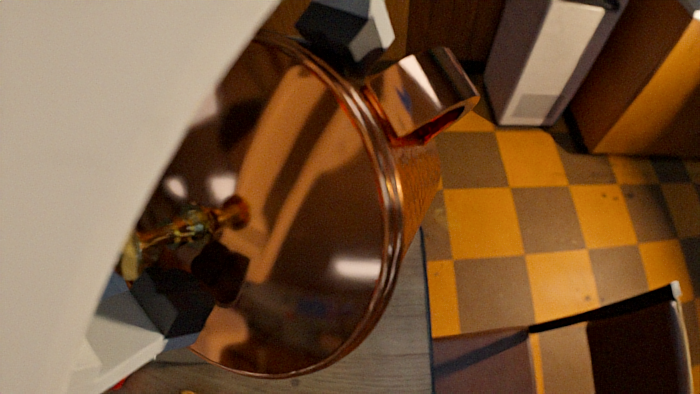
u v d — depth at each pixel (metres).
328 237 0.078
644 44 0.840
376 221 0.076
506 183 1.353
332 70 0.076
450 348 0.677
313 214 0.078
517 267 1.195
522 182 1.349
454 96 0.078
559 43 1.010
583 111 1.298
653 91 0.894
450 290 1.183
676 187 1.267
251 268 0.085
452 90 0.078
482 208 1.313
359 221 0.077
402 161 0.098
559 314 1.098
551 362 1.027
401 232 0.078
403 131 0.080
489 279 1.186
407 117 0.079
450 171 1.397
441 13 1.318
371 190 0.075
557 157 1.391
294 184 0.078
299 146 0.077
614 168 1.343
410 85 0.078
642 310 0.382
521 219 1.277
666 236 1.169
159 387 0.423
